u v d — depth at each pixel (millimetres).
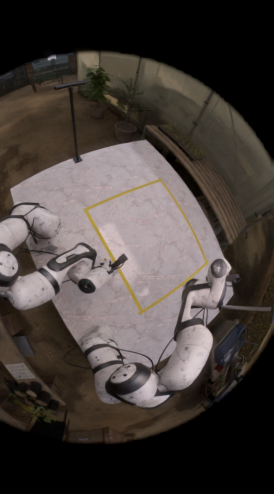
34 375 1009
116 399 242
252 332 1228
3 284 343
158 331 868
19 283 428
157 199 1044
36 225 599
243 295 1600
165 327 872
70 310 896
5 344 1071
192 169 1046
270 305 1302
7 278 341
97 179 1066
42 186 1053
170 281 934
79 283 637
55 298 908
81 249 648
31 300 426
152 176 1085
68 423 1005
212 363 1000
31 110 2428
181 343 280
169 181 1083
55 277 515
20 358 1048
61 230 989
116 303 908
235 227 958
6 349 1059
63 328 1559
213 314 876
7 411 1017
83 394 1336
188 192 1071
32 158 1998
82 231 989
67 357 1480
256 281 1643
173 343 843
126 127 1802
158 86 913
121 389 207
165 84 786
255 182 689
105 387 260
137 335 865
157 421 1032
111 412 1218
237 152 726
